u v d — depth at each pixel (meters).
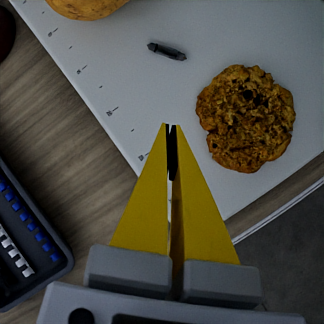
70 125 0.322
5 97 0.341
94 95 0.250
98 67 0.247
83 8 0.199
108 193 0.316
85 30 0.248
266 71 0.211
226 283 0.077
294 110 0.207
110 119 0.248
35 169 0.337
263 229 1.076
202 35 0.222
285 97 0.197
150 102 0.238
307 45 0.199
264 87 0.202
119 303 0.067
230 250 0.089
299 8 0.198
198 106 0.222
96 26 0.245
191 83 0.228
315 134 0.203
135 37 0.237
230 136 0.214
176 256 0.099
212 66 0.222
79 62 0.251
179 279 0.084
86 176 0.321
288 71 0.206
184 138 0.138
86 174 0.321
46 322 0.064
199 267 0.081
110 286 0.080
